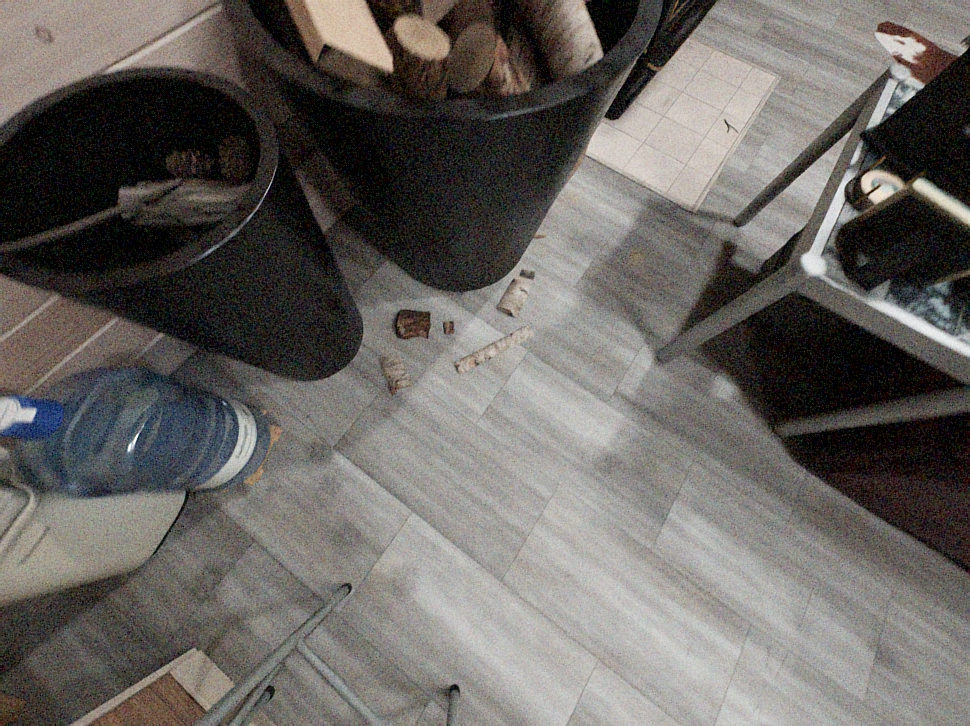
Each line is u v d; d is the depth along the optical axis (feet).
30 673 2.647
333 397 3.431
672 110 4.959
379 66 1.725
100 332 2.705
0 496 1.761
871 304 2.051
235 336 2.123
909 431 2.613
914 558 3.167
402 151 1.787
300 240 2.015
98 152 2.012
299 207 1.966
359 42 1.672
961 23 5.994
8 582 1.938
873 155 2.461
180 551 2.949
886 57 5.594
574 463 3.319
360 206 2.785
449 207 2.248
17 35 1.670
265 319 2.116
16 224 1.717
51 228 1.873
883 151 2.431
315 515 3.081
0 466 1.858
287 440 3.280
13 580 1.958
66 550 2.175
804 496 3.306
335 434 3.316
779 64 5.424
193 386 3.410
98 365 2.826
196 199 2.018
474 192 2.113
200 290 1.649
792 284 2.188
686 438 3.442
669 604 2.969
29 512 1.855
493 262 3.252
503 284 3.930
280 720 2.617
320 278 2.370
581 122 1.895
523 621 2.886
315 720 2.625
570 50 1.846
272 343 2.385
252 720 2.520
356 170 2.106
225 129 2.152
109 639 2.734
